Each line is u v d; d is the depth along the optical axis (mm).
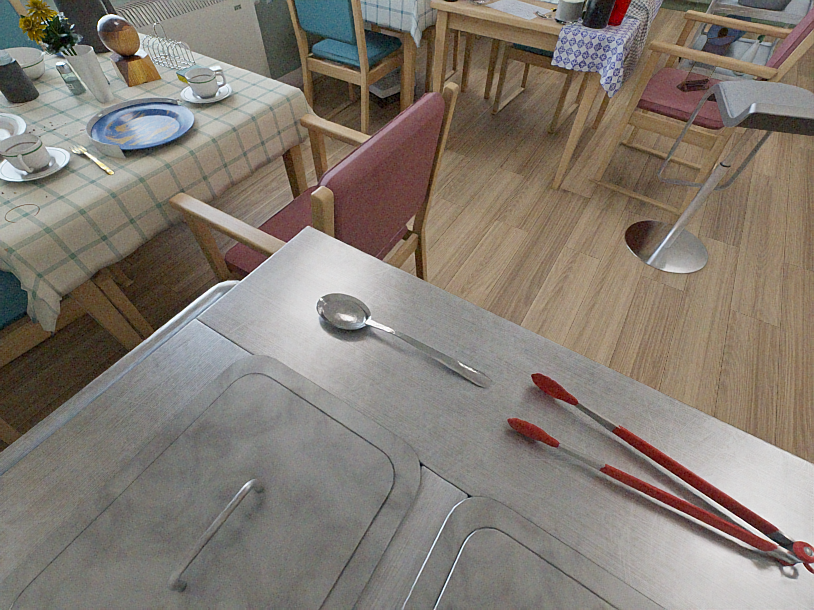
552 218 2074
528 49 2386
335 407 447
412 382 476
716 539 381
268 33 2568
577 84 3072
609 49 1657
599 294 1755
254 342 507
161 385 468
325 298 540
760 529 378
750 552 376
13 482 401
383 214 981
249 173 1240
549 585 348
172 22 1963
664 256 1899
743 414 1420
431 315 539
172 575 323
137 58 1251
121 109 1141
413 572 359
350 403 458
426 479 408
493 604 339
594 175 2323
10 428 1189
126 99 1223
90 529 369
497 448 429
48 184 954
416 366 489
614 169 2364
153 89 1268
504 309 1692
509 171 2335
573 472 415
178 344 503
